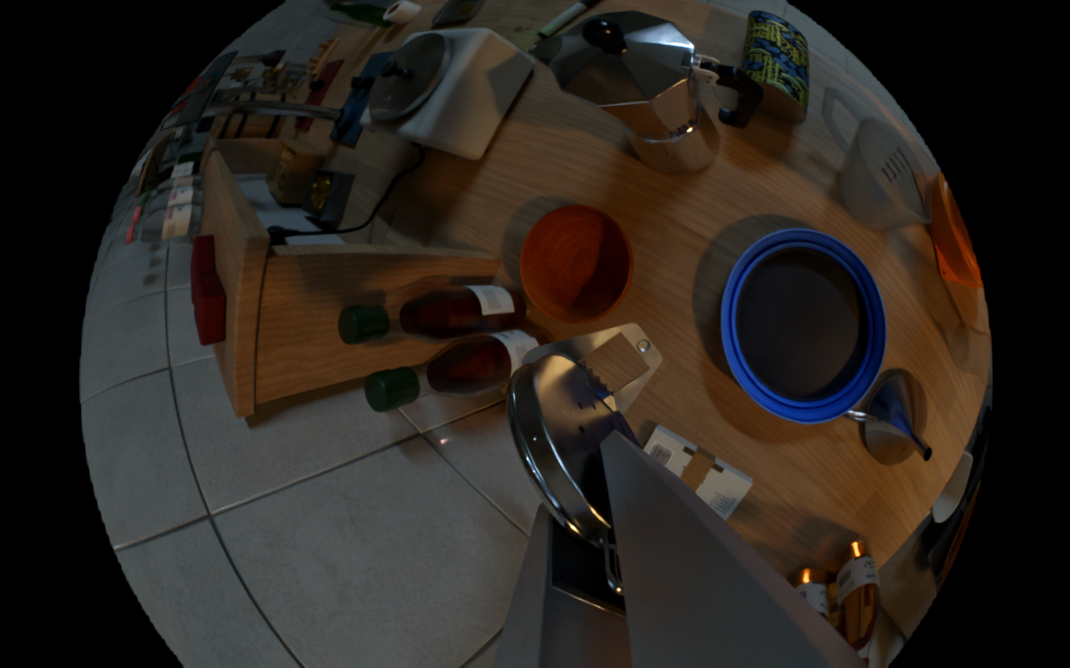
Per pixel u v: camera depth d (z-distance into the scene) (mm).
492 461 417
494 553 315
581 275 403
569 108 368
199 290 209
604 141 359
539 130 395
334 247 274
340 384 397
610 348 412
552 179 403
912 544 366
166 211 258
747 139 278
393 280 342
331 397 374
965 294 142
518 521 361
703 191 321
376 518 288
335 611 200
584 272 401
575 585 68
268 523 224
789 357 307
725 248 324
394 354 414
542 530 85
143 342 240
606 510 78
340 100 603
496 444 445
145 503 141
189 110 203
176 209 276
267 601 172
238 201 221
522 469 429
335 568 229
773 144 264
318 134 664
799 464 319
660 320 376
